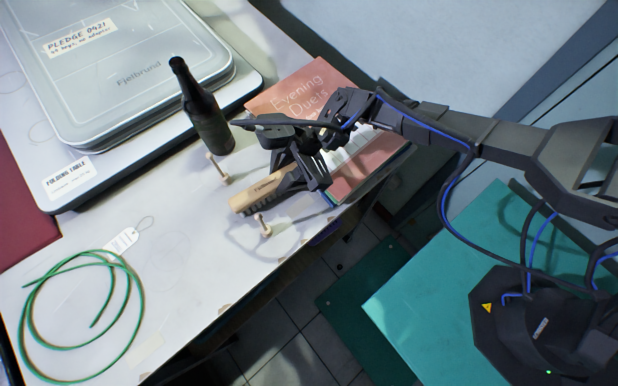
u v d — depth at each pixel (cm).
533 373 45.1
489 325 48.0
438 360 46.5
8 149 56.7
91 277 46.9
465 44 58.9
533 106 54.8
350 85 60.6
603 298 34.6
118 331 43.6
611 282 52.2
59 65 55.4
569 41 44.6
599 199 19.4
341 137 38.9
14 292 45.7
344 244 144.1
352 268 137.8
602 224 20.2
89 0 64.1
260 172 55.7
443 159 85.7
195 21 61.6
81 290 46.0
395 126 33.1
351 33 83.8
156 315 44.6
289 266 97.8
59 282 46.5
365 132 55.4
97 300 45.4
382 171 56.2
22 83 59.2
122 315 44.5
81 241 49.4
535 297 43.3
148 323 44.1
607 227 20.1
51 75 54.3
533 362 42.5
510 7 48.8
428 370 45.9
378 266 138.4
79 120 49.8
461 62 62.0
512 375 45.0
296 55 69.8
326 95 59.3
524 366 45.5
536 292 43.6
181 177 55.0
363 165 52.2
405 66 75.2
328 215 52.1
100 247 49.0
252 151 57.8
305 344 124.8
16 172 54.5
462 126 28.7
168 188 54.0
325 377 119.7
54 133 54.0
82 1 63.9
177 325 44.0
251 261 48.4
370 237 145.9
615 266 62.6
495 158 26.5
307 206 52.7
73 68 55.1
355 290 133.5
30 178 49.9
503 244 54.9
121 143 53.3
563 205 21.4
